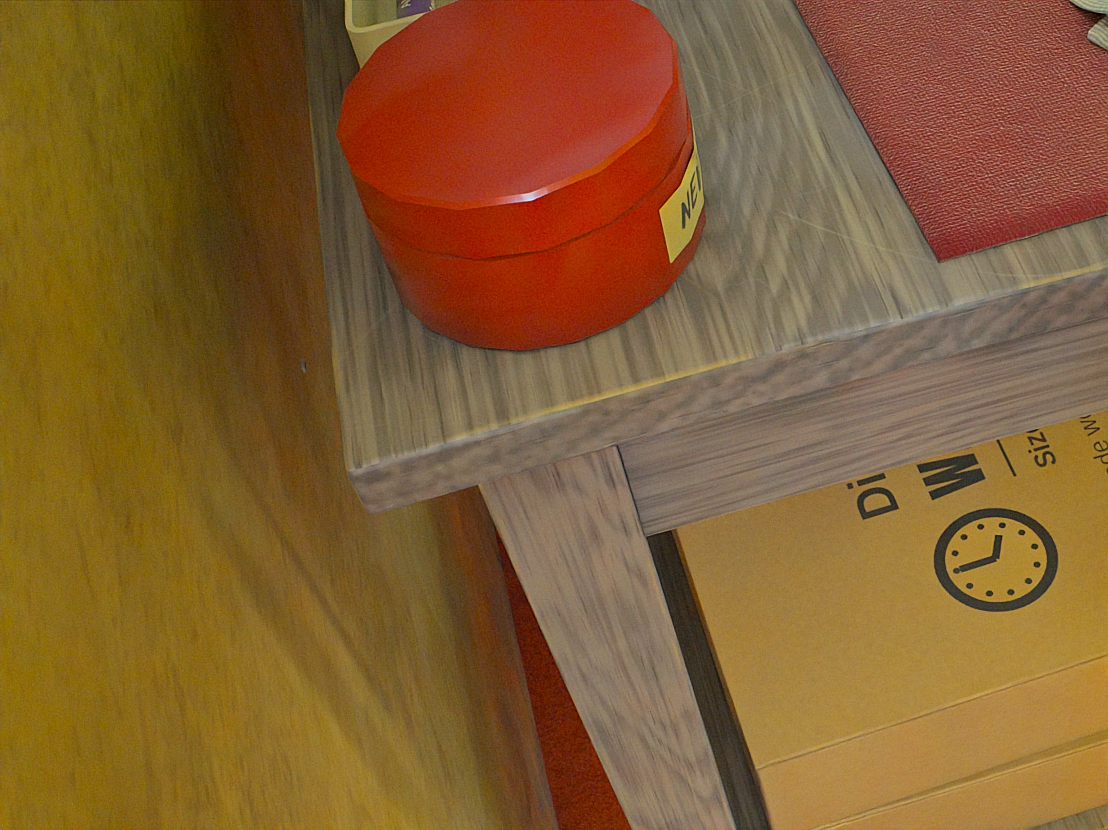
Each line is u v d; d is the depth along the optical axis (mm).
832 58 522
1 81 372
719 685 1037
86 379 398
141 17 535
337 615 643
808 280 470
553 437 454
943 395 570
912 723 814
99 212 440
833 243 478
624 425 460
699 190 467
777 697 816
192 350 515
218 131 631
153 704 390
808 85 518
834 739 802
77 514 368
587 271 437
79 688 341
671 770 709
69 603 348
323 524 662
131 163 486
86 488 379
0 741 291
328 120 519
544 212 412
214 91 639
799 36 533
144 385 450
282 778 493
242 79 707
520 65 435
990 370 567
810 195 489
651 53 436
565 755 1235
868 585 851
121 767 355
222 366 552
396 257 437
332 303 472
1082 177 488
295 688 542
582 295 443
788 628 838
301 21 936
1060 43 524
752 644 833
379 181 411
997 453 896
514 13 449
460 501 1163
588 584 571
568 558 554
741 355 455
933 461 893
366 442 441
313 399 708
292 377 673
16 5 394
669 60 434
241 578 509
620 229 433
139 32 528
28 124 389
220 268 583
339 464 733
